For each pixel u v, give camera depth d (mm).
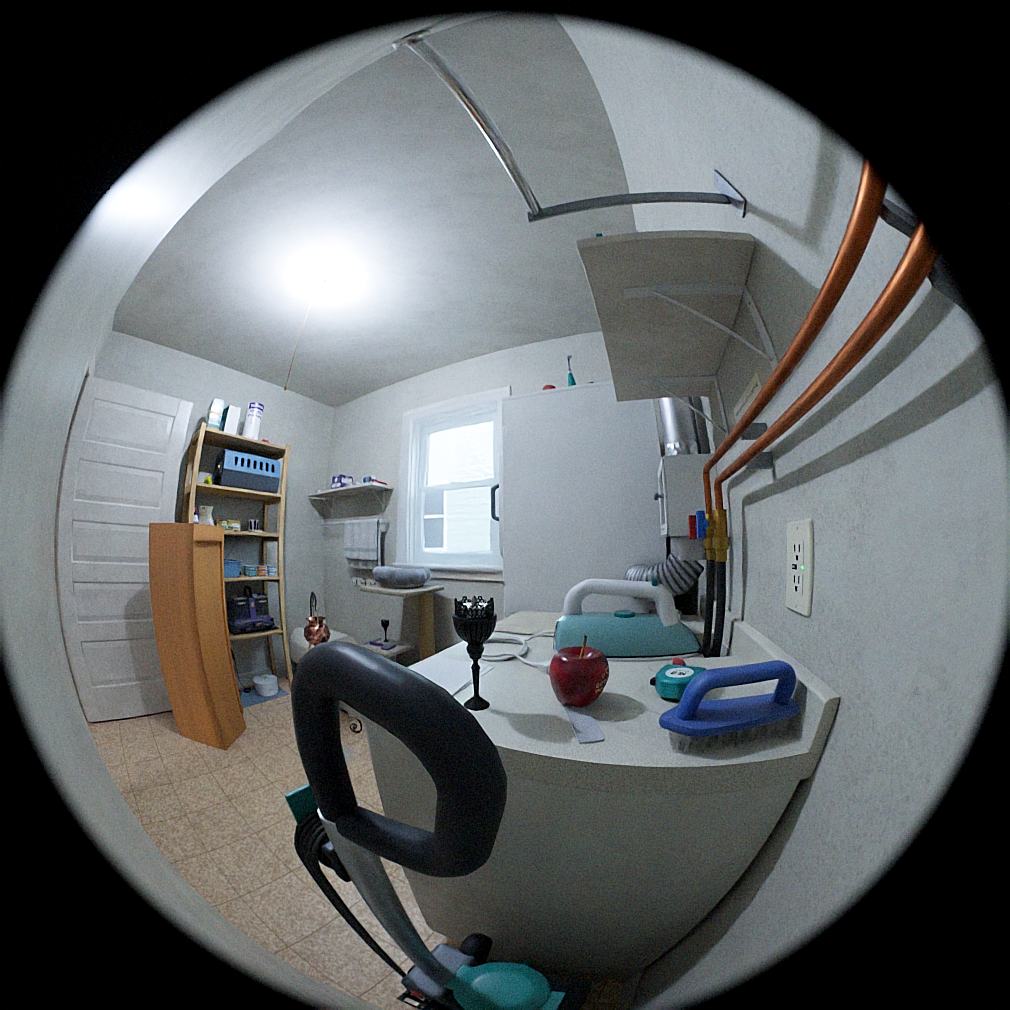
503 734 298
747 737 208
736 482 515
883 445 109
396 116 323
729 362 437
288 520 2246
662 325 413
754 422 385
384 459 2310
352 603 2379
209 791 595
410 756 321
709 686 229
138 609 944
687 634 489
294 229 728
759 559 408
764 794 157
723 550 488
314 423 2462
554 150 523
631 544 966
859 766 76
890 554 108
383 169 561
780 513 327
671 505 697
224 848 355
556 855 234
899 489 96
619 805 219
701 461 669
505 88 245
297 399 2263
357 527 2229
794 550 279
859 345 78
